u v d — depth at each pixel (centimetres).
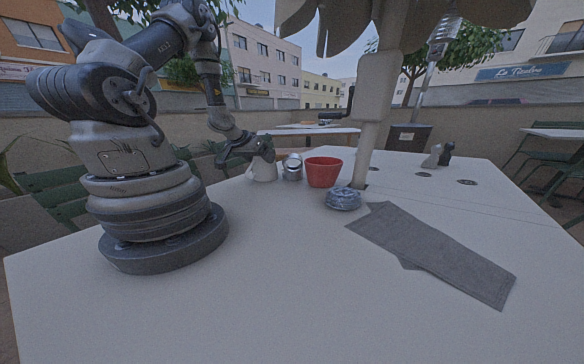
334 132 166.8
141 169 21.7
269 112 301.8
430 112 243.1
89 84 16.5
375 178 59.5
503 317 19.7
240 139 45.8
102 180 20.7
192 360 16.7
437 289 22.8
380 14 43.5
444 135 247.3
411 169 67.6
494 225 34.9
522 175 226.9
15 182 125.2
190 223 26.5
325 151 99.3
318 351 17.2
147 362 16.6
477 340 17.8
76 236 34.0
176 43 26.6
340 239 31.9
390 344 17.6
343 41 48.9
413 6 43.8
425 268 25.3
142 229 23.4
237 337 18.4
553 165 149.9
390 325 19.1
